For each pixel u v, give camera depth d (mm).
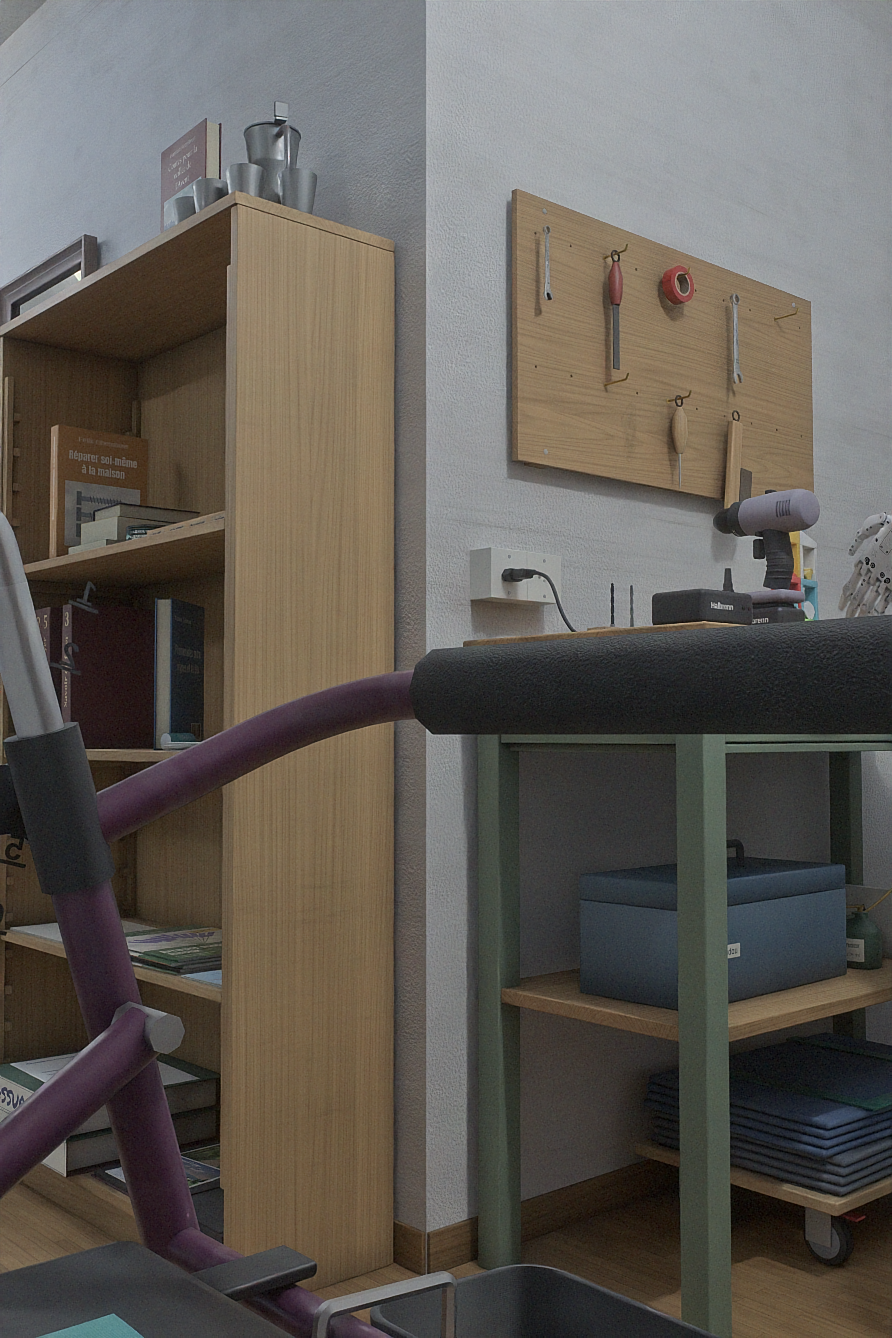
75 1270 456
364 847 1873
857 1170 1850
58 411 2425
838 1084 2031
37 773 524
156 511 2192
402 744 1919
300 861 1799
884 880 2679
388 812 1905
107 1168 2033
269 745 582
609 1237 1979
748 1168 1932
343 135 2078
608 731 475
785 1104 1921
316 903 1814
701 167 2360
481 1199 1870
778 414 2443
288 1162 1768
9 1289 440
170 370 2440
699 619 1626
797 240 2556
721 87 2410
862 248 2715
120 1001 542
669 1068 2208
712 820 1606
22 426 2378
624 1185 2110
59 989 2384
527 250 2015
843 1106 1911
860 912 2040
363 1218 1847
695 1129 1592
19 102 3047
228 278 1791
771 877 1835
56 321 2277
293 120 2186
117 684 2255
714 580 2340
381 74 2008
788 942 1859
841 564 2617
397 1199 1894
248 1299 506
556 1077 2028
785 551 1826
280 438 1803
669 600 1661
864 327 2708
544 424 2025
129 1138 549
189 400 2383
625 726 466
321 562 1842
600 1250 1929
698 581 2310
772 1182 1883
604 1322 579
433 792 1884
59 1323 415
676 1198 2145
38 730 527
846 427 2648
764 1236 1982
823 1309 1731
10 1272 455
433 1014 1868
